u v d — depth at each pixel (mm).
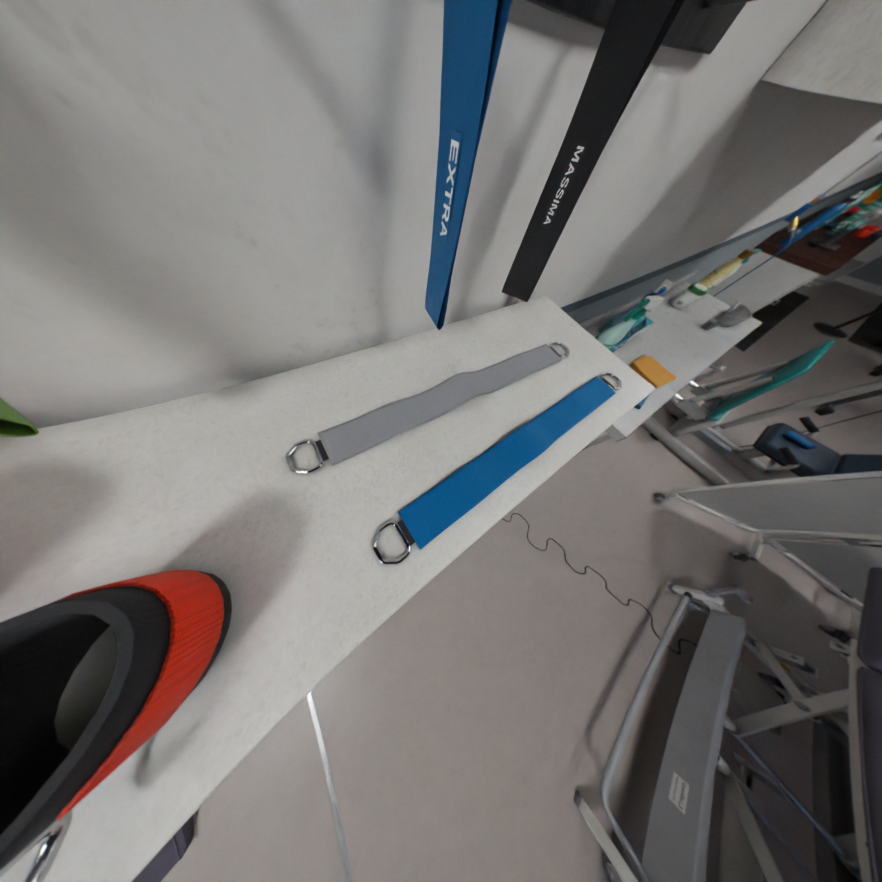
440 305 261
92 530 196
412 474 270
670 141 411
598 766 1069
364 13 159
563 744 1068
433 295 271
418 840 892
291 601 196
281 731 918
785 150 742
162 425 239
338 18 156
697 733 1032
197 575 175
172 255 184
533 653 1181
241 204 181
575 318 878
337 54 162
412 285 322
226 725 165
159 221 171
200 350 242
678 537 1677
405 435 292
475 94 158
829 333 3700
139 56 137
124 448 224
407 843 885
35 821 109
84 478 210
